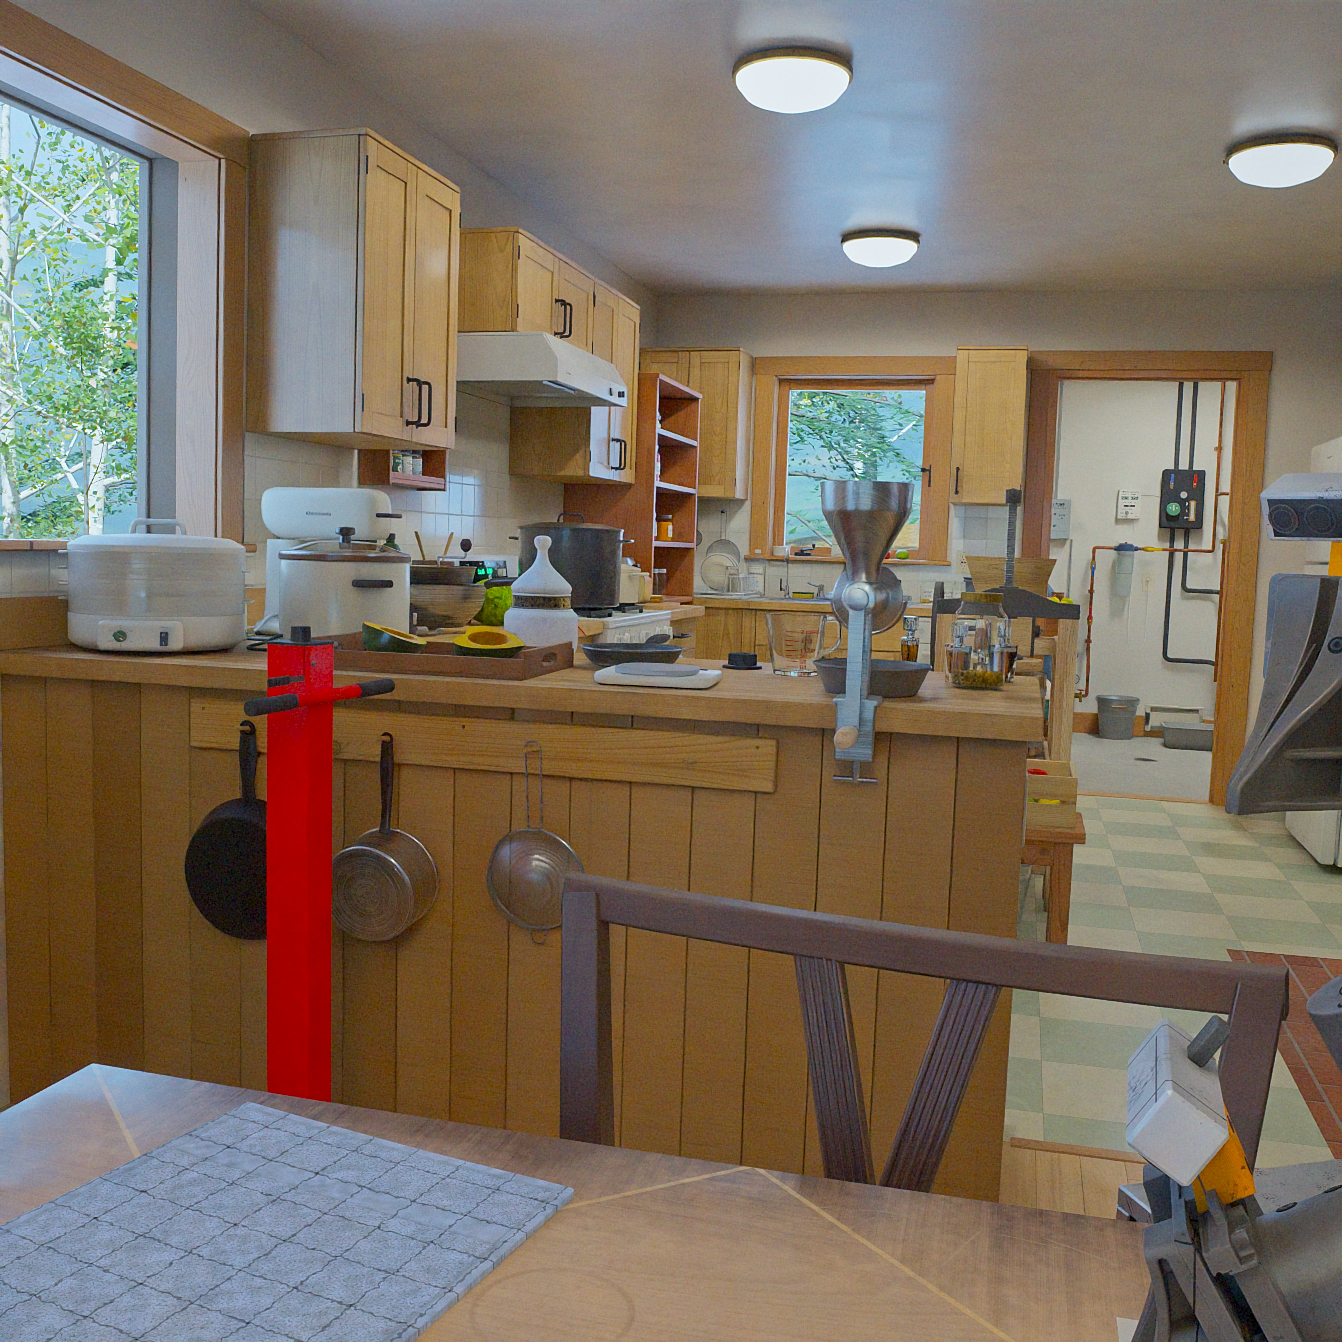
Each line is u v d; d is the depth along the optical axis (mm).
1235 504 6244
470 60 3563
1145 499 8707
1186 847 5389
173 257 3204
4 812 2565
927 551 6635
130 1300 665
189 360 3192
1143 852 5274
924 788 2100
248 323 3286
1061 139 4066
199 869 2380
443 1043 2355
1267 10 3038
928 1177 905
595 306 4901
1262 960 3861
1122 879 4813
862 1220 784
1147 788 6783
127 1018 2528
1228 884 4778
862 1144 921
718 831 2193
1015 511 4439
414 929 2352
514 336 4170
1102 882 4760
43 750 2529
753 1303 692
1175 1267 450
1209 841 5518
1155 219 4971
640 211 5142
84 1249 711
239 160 3181
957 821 2091
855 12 3161
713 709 2118
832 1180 834
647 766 2195
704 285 6558
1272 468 6189
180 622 2505
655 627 4706
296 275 3242
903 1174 913
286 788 1783
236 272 3205
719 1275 719
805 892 2163
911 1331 670
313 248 3225
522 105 3925
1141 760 7739
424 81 3737
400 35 3394
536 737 2242
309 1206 770
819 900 2158
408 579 2806
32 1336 630
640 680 2223
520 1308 681
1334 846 4944
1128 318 6302
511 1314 675
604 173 4627
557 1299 690
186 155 3099
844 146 4226
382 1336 645
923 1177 908
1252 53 3303
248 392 3301
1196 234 5170
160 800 2469
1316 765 578
